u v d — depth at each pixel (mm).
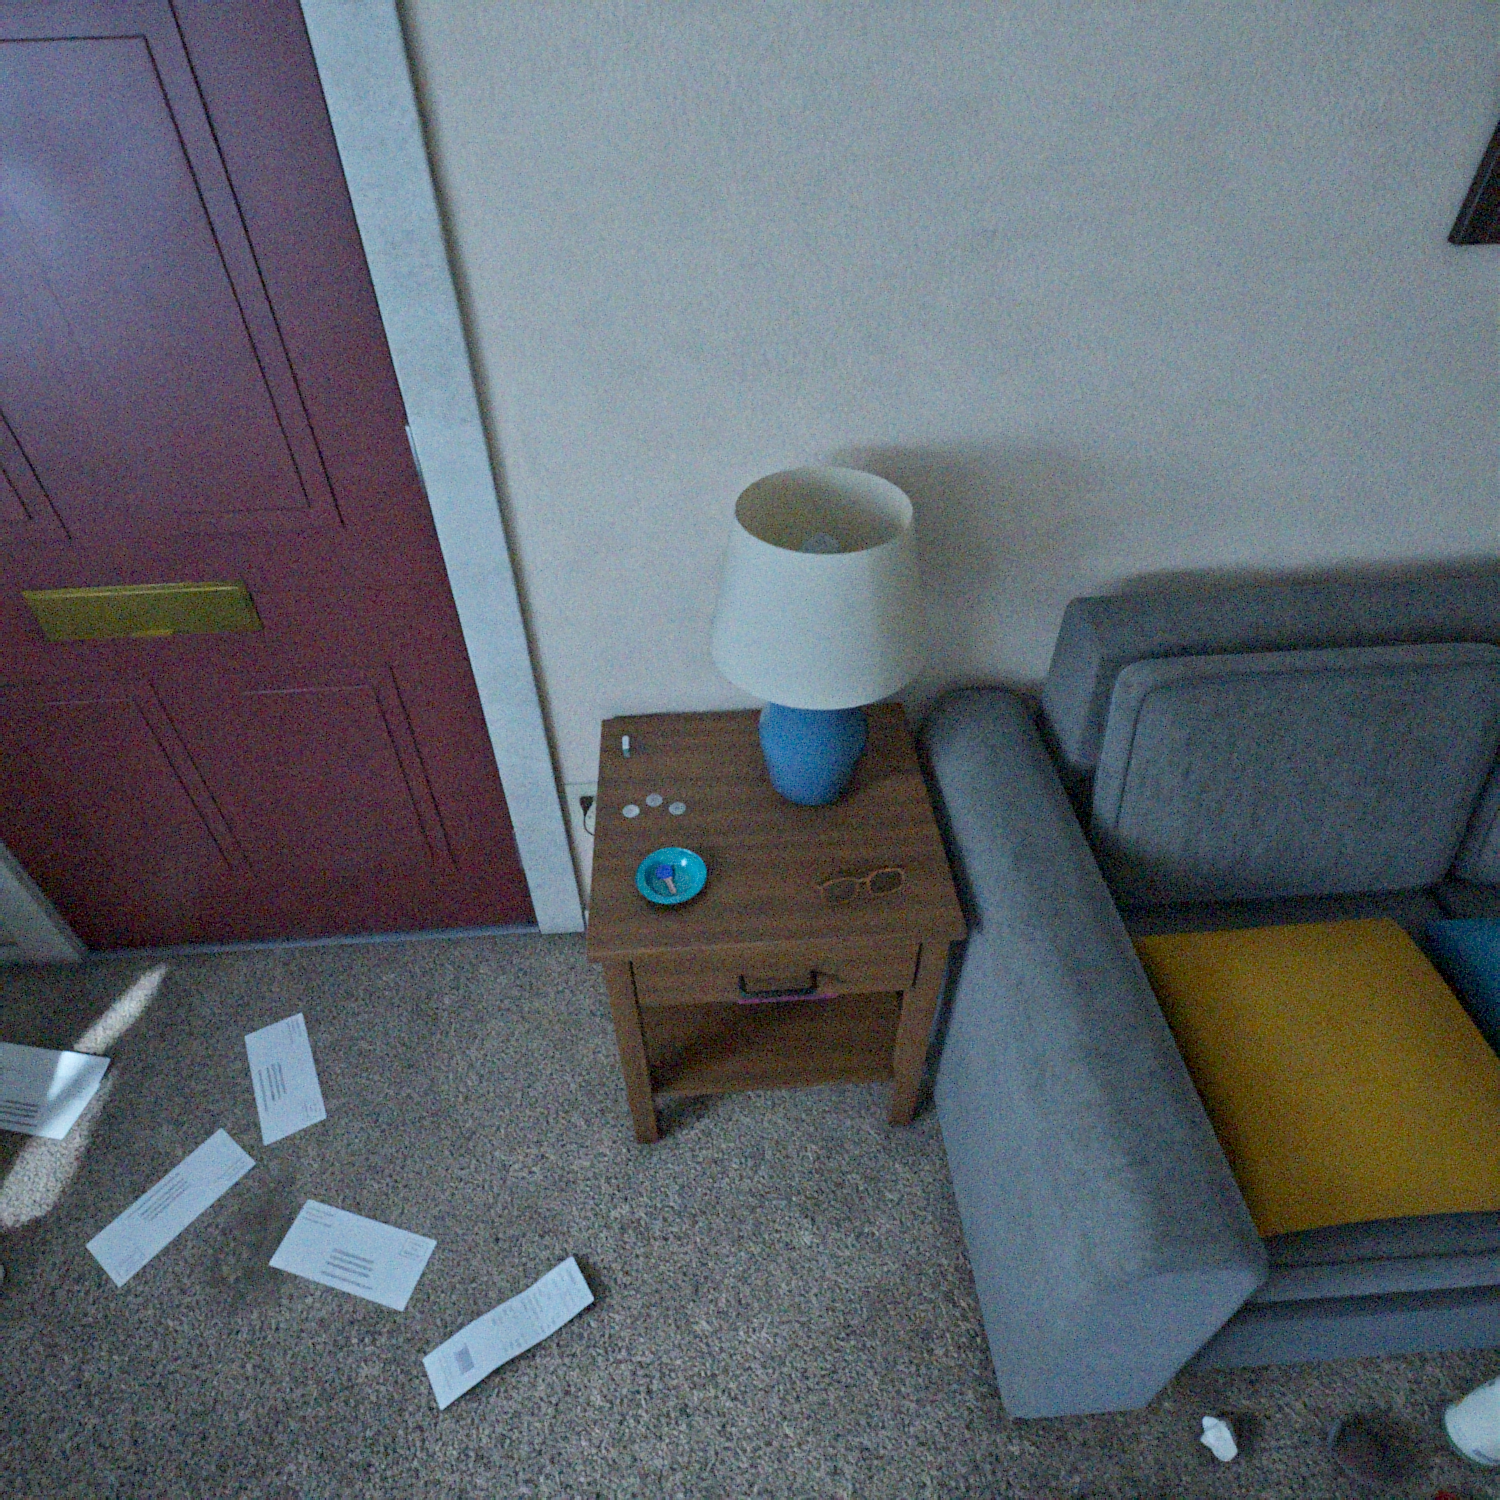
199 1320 1482
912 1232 1559
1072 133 1104
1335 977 1234
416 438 1277
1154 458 1385
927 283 1204
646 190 1115
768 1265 1526
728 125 1077
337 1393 1408
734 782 1506
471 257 1151
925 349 1259
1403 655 1303
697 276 1181
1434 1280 1155
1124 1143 1027
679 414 1297
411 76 1019
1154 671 1292
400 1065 1792
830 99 1067
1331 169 1146
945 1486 1316
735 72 1045
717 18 1012
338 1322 1477
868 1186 1615
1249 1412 1372
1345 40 1061
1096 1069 1090
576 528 1401
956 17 1025
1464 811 1402
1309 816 1350
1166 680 1281
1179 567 1514
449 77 1032
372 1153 1670
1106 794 1383
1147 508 1439
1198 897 1450
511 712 1601
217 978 1940
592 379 1258
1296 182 1153
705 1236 1560
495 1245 1555
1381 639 1384
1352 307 1258
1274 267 1218
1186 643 1373
